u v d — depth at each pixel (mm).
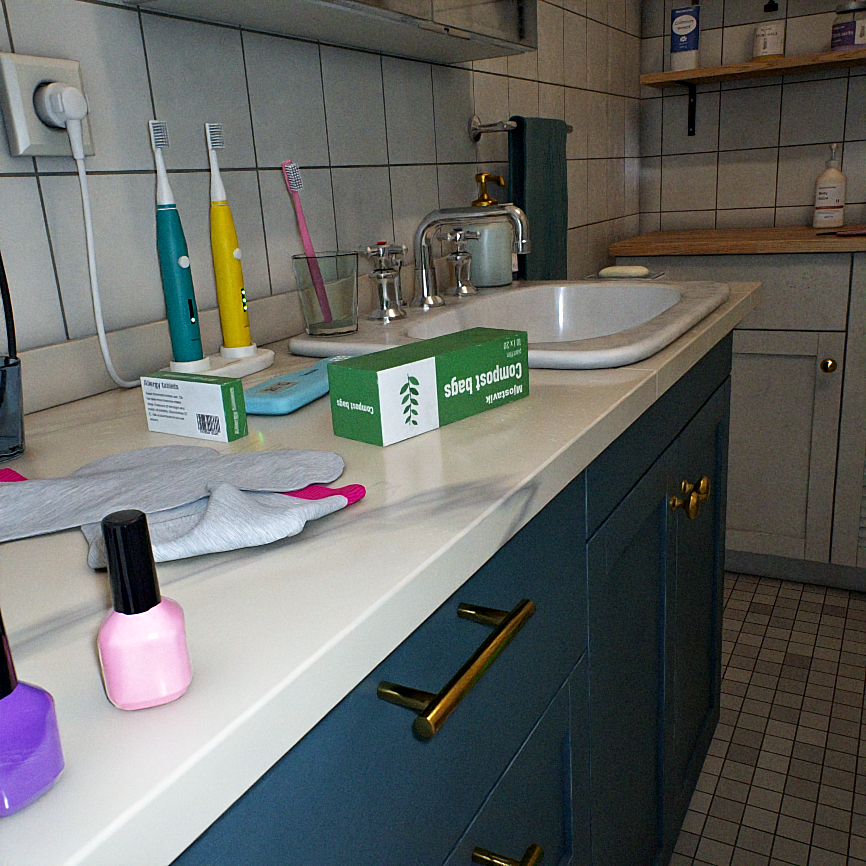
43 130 759
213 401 639
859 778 1504
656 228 2469
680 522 1113
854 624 1991
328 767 428
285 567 426
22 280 772
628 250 2103
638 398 740
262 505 482
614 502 838
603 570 823
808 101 2207
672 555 1087
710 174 2362
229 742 302
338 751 435
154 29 880
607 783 897
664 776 1149
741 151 2311
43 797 273
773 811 1440
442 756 543
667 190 2426
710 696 1468
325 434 651
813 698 1729
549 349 831
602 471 795
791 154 2257
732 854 1357
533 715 684
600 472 789
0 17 736
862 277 1900
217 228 865
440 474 546
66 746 298
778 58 2046
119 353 851
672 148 2390
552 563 695
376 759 470
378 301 1069
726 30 2250
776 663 1857
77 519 497
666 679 1114
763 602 2111
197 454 612
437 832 545
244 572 423
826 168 2162
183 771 283
